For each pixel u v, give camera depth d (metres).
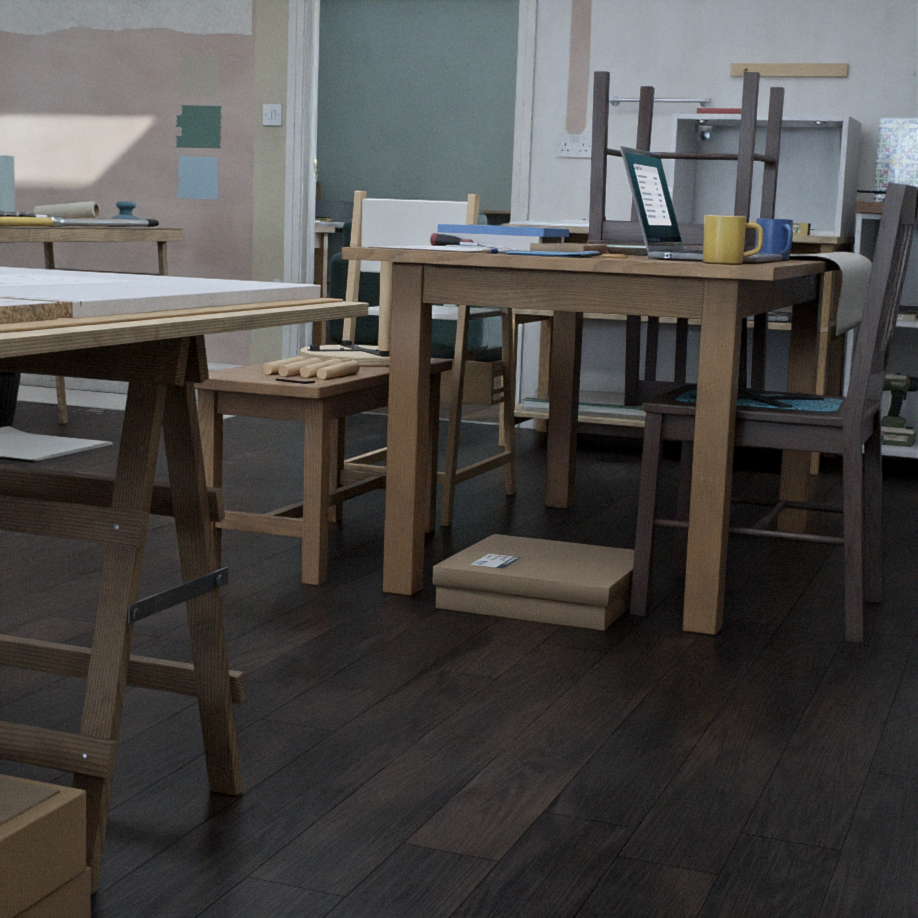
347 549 3.827
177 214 6.575
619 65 5.822
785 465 4.227
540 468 5.169
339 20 11.012
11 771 2.264
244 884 1.916
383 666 2.855
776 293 3.527
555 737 2.501
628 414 5.487
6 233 4.563
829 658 3.019
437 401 4.029
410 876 1.957
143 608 1.913
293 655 2.904
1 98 6.811
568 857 2.034
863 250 5.262
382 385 3.713
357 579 3.520
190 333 1.740
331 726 2.513
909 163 5.493
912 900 1.942
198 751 2.376
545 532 4.123
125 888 1.893
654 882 1.967
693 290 3.084
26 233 4.652
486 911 1.867
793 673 2.909
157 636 2.997
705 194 5.725
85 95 6.658
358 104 11.044
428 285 3.283
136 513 1.881
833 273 5.177
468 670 2.850
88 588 3.347
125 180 6.643
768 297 3.431
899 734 2.580
